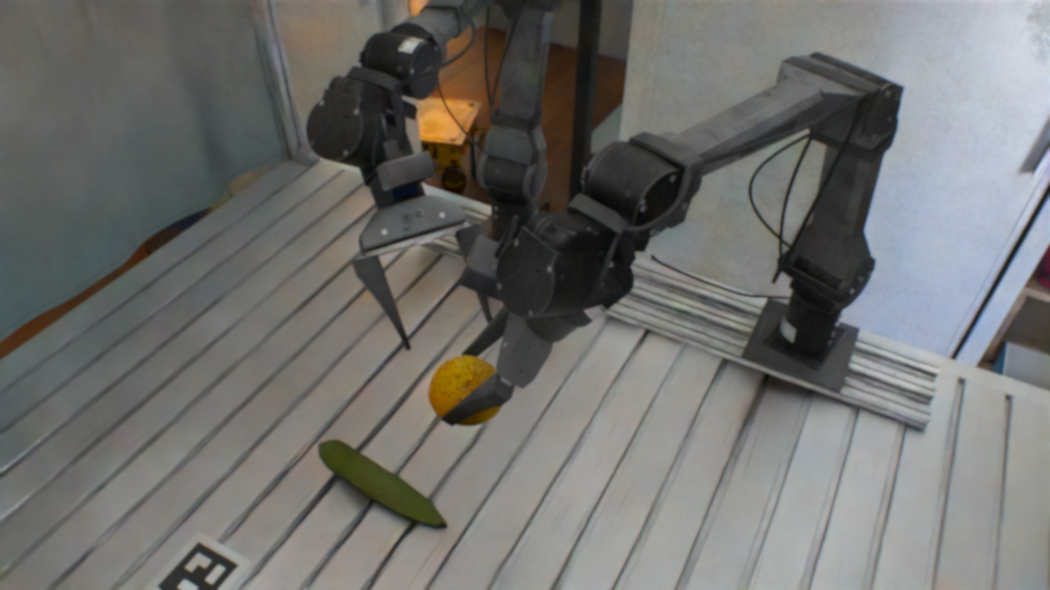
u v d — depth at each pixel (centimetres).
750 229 166.4
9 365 101.2
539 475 89.3
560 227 53.2
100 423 94.3
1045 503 87.2
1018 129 128.6
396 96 70.6
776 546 82.9
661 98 158.3
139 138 113.8
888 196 146.6
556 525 84.6
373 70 71.2
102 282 243.4
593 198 57.5
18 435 92.9
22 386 98.6
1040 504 87.1
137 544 82.4
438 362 102.4
